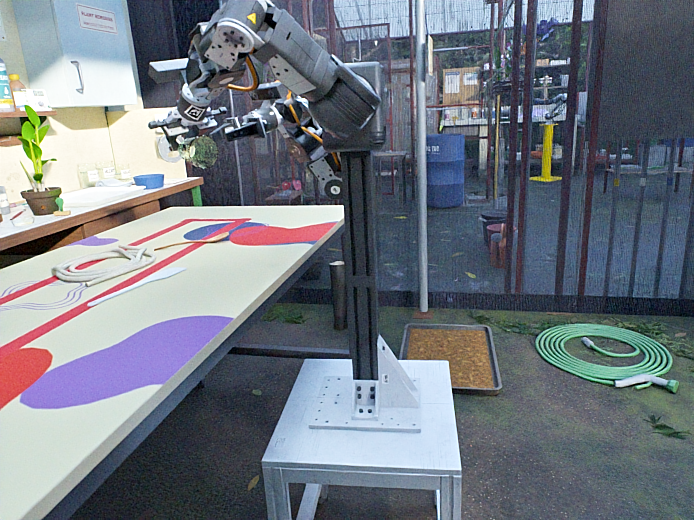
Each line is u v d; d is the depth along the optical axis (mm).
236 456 1829
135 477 1752
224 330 905
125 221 2096
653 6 2362
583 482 1616
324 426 1160
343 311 2786
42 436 621
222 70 856
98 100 2321
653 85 2451
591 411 1971
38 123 1839
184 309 998
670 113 2467
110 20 2392
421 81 2564
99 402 689
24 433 629
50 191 1815
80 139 2488
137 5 2897
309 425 1165
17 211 1956
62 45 2111
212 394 2239
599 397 2057
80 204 1962
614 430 1853
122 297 1084
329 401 1253
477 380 2191
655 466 1666
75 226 1876
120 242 1560
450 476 1029
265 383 2304
